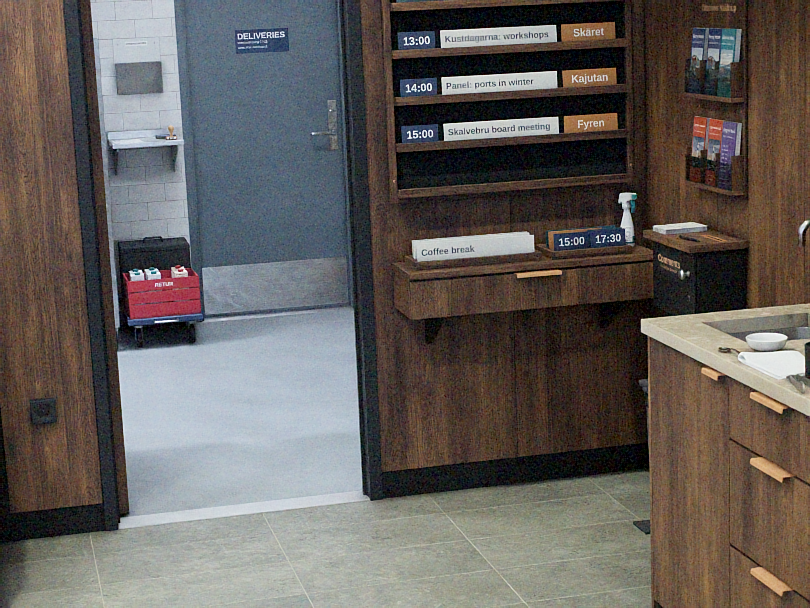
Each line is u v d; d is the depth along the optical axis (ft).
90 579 17.348
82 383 18.556
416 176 19.027
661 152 19.235
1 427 18.433
